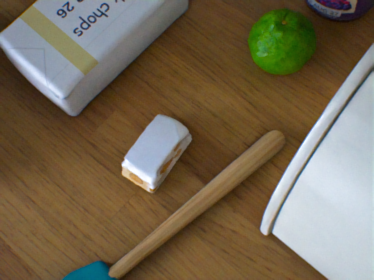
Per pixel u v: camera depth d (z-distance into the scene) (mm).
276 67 653
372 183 502
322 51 692
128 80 698
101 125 682
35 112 694
